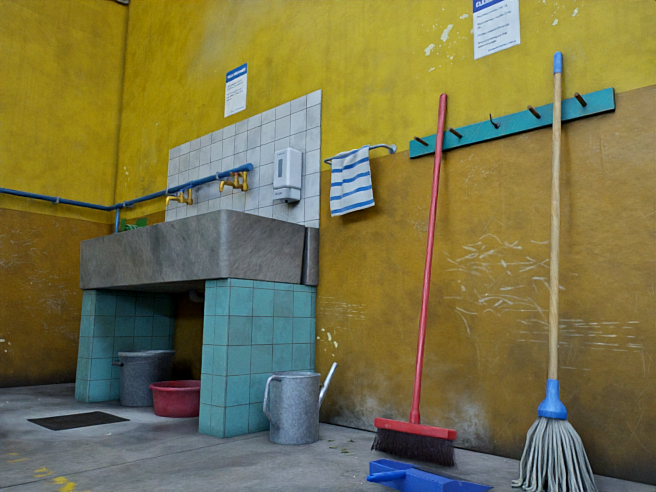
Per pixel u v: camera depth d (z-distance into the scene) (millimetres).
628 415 1422
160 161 3343
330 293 2215
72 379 3412
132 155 3621
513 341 1660
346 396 2092
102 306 2700
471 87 1870
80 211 3547
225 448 1704
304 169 2403
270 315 2062
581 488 1245
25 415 2240
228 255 1927
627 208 1483
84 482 1330
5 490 1260
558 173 1523
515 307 1668
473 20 1896
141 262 2317
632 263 1458
